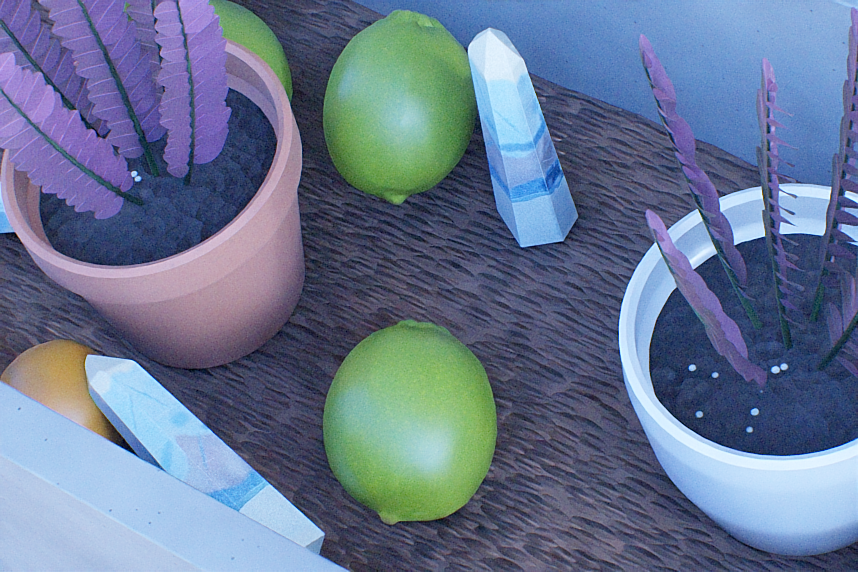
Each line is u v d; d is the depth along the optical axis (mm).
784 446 739
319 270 906
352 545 836
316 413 867
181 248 829
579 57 910
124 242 835
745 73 851
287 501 820
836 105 832
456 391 801
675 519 818
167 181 847
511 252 892
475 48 817
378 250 904
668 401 757
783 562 800
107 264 832
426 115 872
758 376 725
